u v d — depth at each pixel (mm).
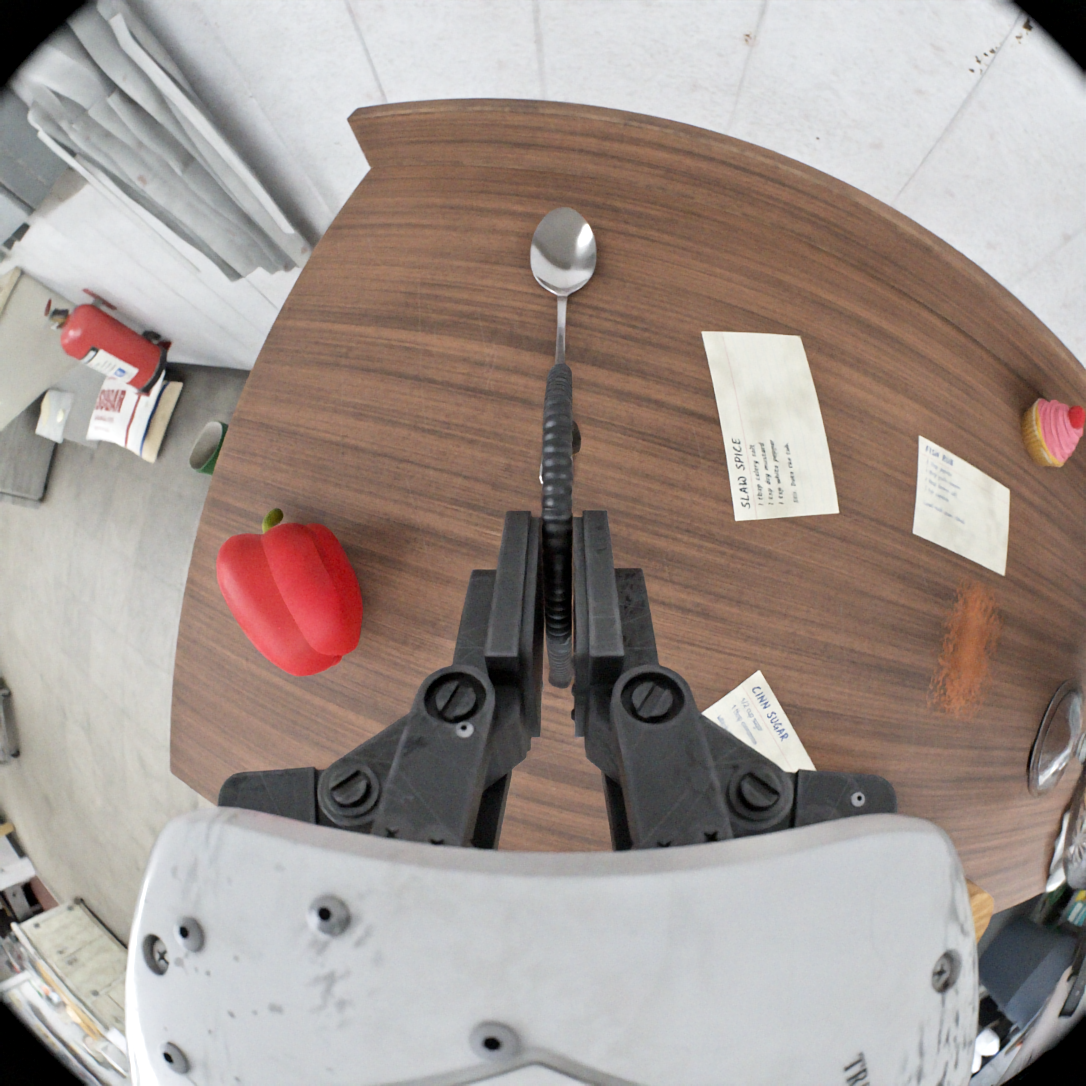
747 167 233
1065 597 241
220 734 271
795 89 158
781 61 140
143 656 1191
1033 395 261
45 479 1275
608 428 276
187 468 1241
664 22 139
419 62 200
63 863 1118
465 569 273
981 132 96
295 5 112
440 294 292
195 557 284
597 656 69
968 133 105
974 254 202
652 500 271
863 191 214
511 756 75
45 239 329
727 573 265
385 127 258
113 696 1186
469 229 297
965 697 244
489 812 72
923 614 254
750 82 169
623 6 133
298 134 276
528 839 255
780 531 265
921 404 268
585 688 76
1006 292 202
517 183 300
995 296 208
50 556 1270
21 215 145
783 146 215
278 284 612
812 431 269
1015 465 258
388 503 279
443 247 296
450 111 239
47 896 1086
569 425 99
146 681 1182
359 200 308
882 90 120
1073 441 204
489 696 66
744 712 255
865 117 151
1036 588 246
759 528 266
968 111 88
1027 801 222
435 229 299
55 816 1150
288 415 289
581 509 273
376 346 290
